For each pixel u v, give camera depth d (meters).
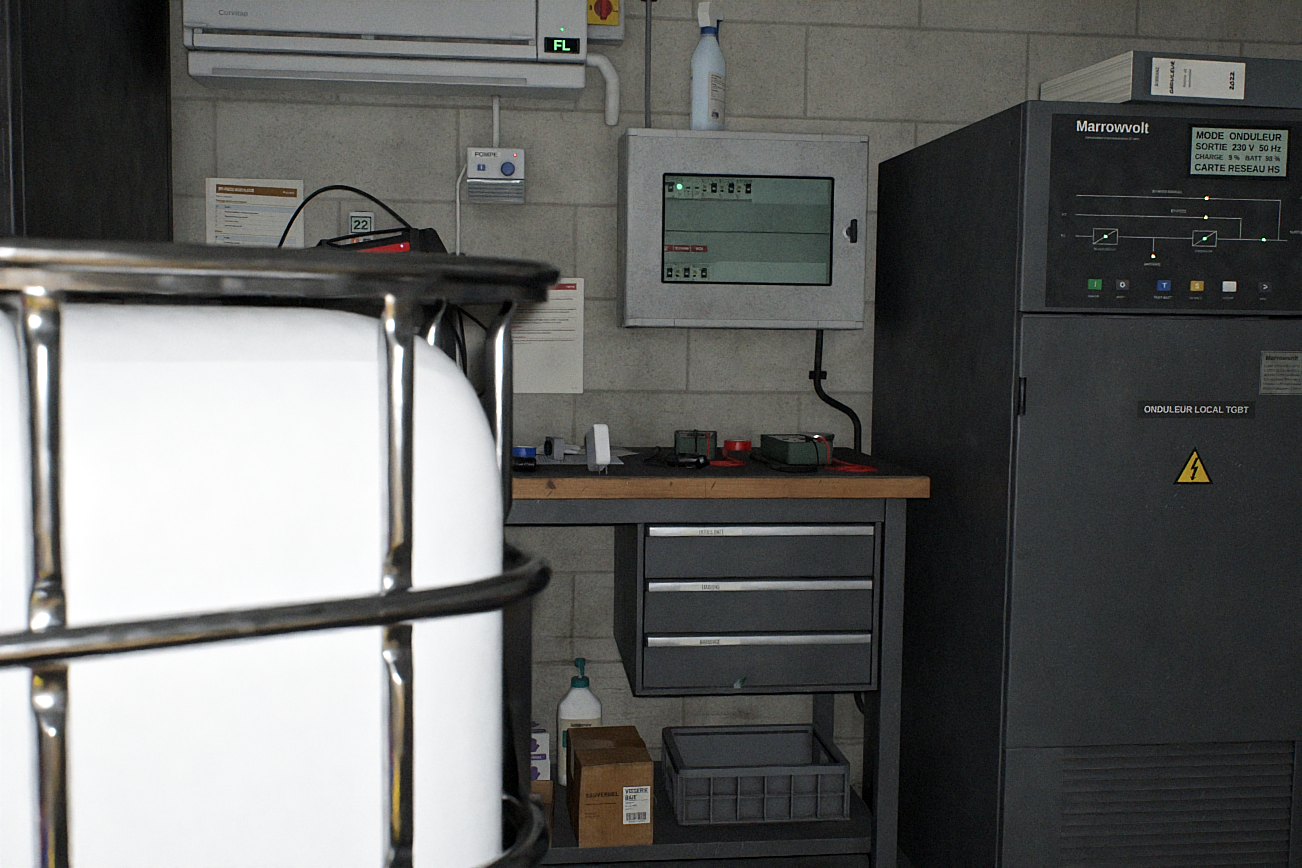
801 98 2.822
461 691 0.945
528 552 1.026
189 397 0.835
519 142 2.762
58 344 0.754
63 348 0.760
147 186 2.479
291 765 0.868
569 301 2.798
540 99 2.759
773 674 2.374
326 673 0.877
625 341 2.821
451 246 2.763
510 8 2.543
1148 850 2.139
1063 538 2.073
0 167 1.797
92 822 0.803
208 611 0.804
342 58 2.563
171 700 0.823
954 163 2.331
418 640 0.914
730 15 2.791
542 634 2.852
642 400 2.836
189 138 2.685
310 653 0.870
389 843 0.890
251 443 0.846
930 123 2.859
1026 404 2.048
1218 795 2.143
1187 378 2.075
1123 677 2.104
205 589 0.830
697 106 2.673
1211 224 2.059
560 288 2.794
